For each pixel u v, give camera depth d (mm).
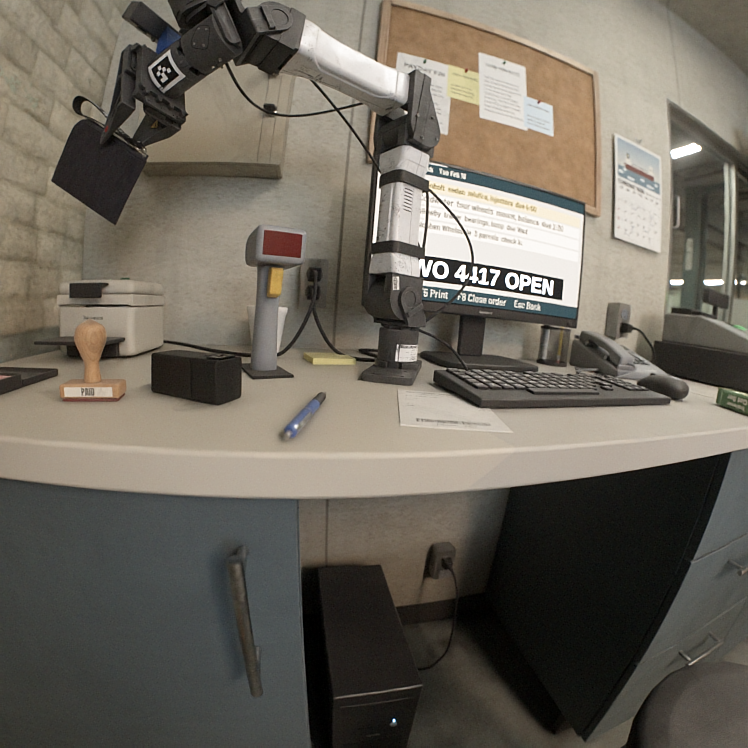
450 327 886
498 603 1006
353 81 401
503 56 750
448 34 711
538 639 791
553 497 825
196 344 748
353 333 838
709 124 961
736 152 1021
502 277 716
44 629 237
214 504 253
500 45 742
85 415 245
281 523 267
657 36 841
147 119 361
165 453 209
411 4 667
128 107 298
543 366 821
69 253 609
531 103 792
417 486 251
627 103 869
